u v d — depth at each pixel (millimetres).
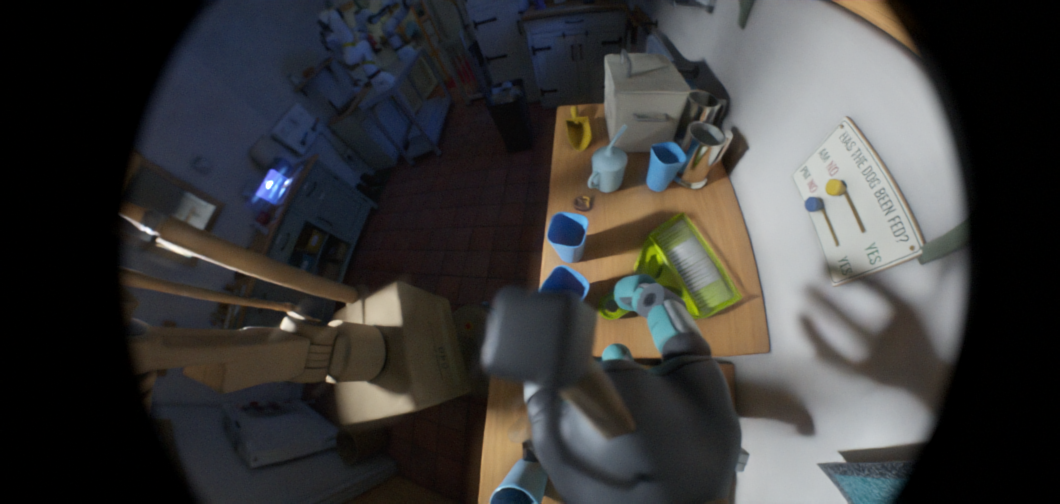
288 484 504
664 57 406
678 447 55
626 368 78
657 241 399
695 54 488
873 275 129
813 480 135
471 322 1061
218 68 534
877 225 119
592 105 618
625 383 72
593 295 401
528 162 1767
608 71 414
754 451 268
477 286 1420
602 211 464
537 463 379
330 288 461
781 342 275
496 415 449
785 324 272
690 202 435
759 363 321
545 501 354
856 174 139
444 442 1065
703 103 430
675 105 373
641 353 347
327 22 820
